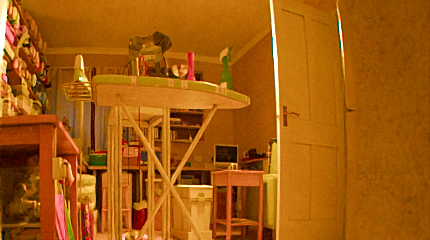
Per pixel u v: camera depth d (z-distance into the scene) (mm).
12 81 2833
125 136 4715
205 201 2971
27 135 1234
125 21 3595
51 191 1252
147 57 1515
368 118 275
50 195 1253
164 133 1702
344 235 2467
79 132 4329
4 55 2218
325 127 2307
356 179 302
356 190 303
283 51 2184
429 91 192
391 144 245
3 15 231
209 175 4609
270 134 3691
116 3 3173
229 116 4821
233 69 4700
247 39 3940
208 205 2990
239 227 3995
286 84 2208
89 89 1327
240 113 4549
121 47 4364
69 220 2298
